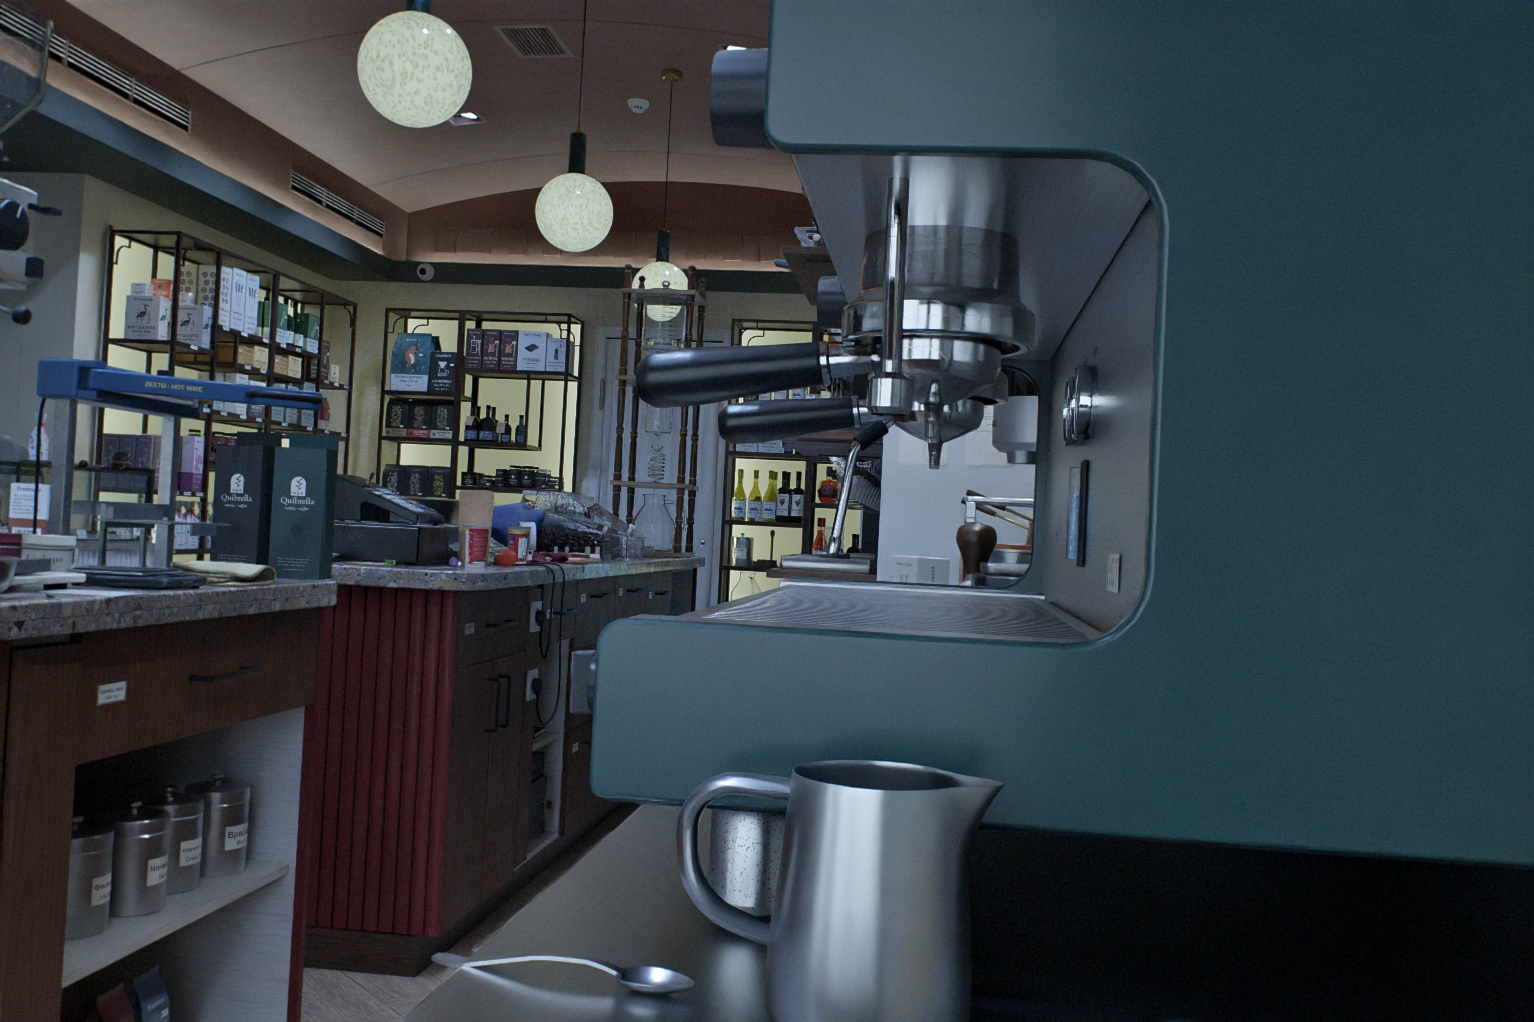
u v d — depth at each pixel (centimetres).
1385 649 55.1
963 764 57.0
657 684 58.6
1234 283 56.3
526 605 383.7
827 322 122.1
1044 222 72.7
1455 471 55.0
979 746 56.9
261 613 235.9
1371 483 55.4
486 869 359.6
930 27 58.0
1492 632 54.7
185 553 652.3
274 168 730.1
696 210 889.5
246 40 619.9
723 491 811.7
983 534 155.3
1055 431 118.8
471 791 344.9
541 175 875.3
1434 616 55.0
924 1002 48.6
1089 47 57.2
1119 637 56.4
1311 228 56.0
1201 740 55.9
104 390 221.7
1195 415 56.3
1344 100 56.0
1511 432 54.8
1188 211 56.6
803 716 57.8
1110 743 56.3
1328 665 55.4
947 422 105.0
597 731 58.8
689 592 652.0
